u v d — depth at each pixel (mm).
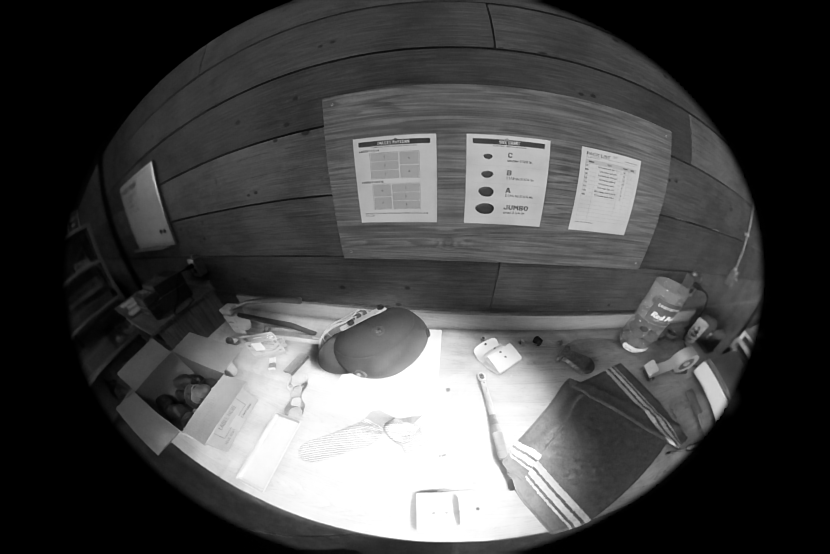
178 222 738
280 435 401
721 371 240
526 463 324
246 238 737
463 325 806
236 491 492
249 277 859
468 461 358
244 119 464
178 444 266
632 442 278
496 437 394
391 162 514
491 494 266
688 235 458
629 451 257
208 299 923
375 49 330
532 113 385
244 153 537
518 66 320
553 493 228
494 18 219
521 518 185
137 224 770
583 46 214
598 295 673
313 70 373
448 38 292
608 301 681
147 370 335
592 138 385
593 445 320
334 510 228
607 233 526
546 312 751
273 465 313
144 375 316
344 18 246
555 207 518
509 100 376
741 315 534
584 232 540
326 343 557
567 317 722
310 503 235
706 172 300
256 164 559
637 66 182
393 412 503
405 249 660
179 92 344
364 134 476
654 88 213
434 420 476
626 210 471
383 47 325
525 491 254
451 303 780
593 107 331
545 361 630
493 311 780
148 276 1097
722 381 208
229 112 444
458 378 605
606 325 722
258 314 912
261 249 758
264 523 330
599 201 478
